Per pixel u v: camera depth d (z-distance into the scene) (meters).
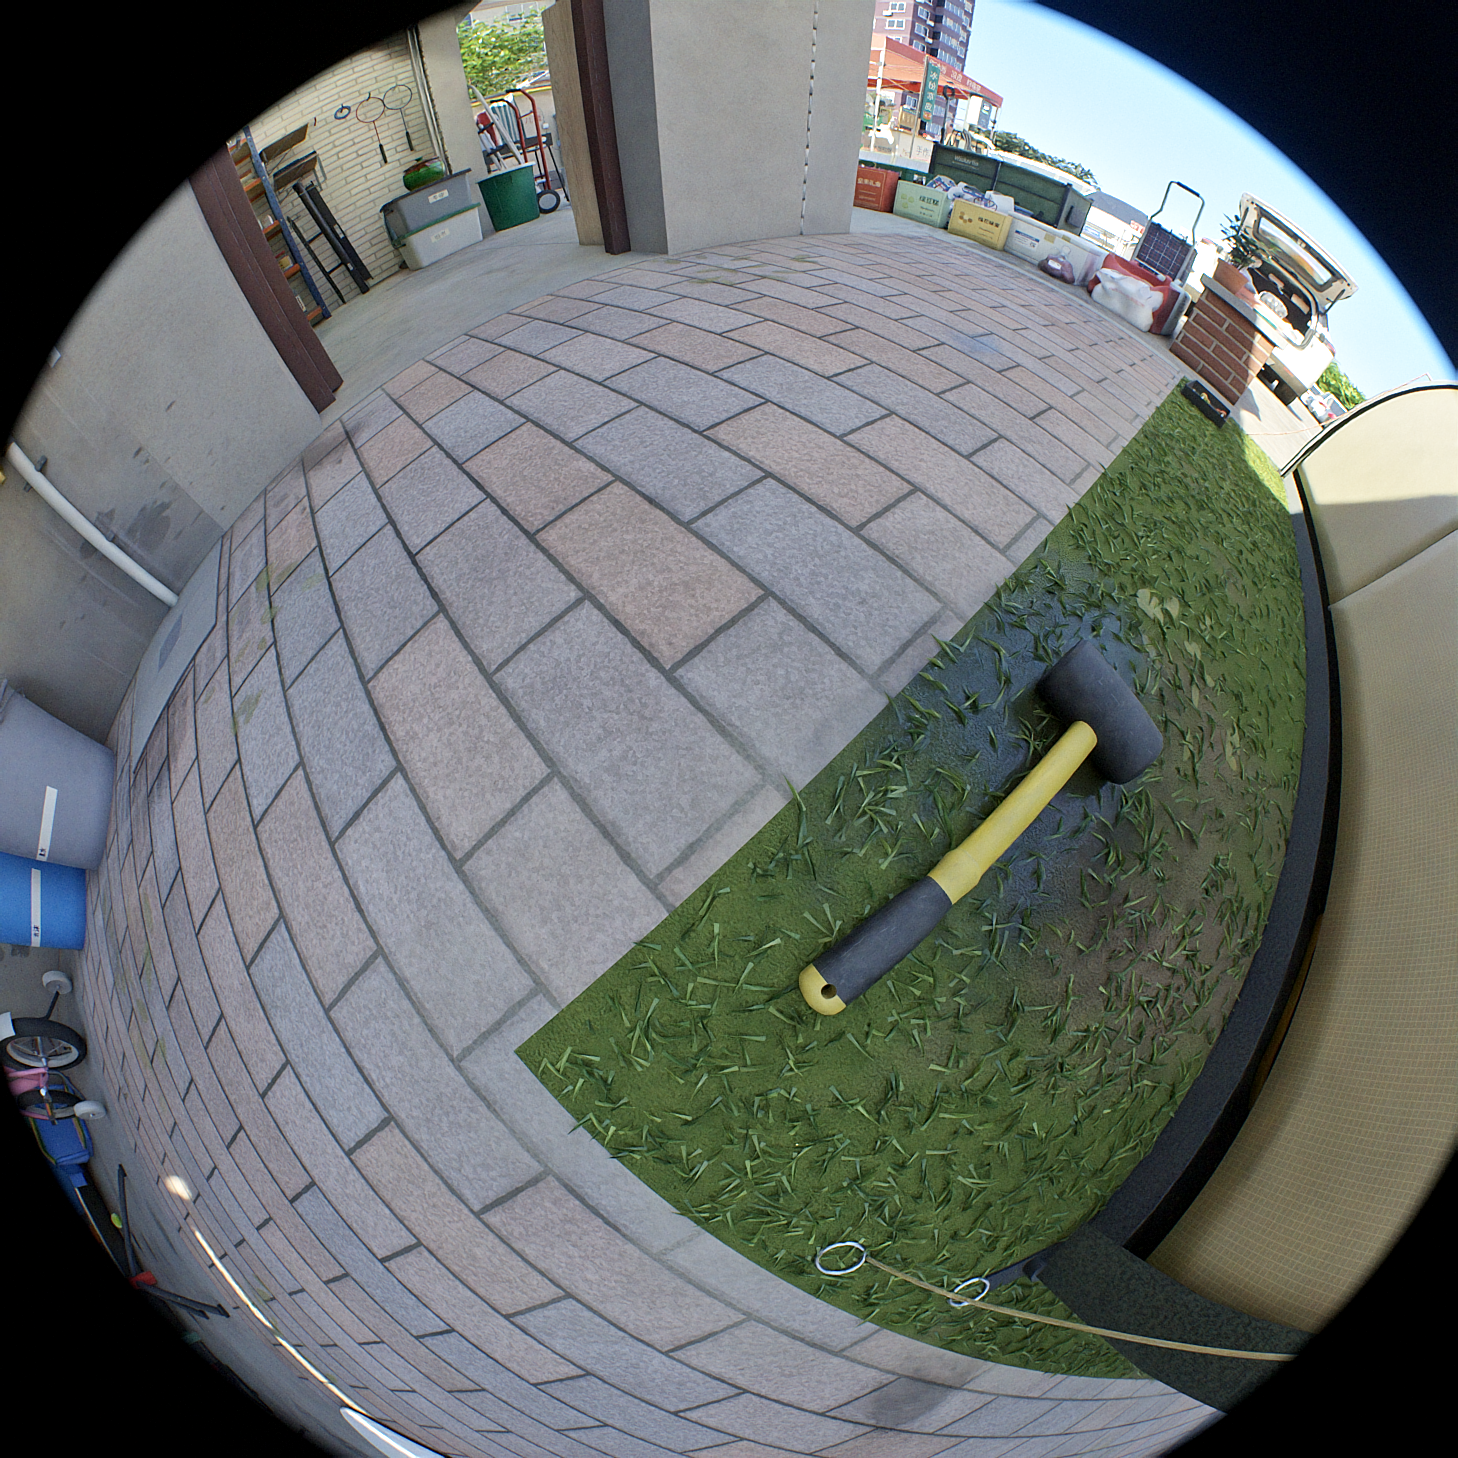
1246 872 0.268
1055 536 0.365
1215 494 0.442
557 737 0.300
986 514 0.367
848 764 0.296
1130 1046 0.233
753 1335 0.166
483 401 0.438
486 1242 0.186
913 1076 0.239
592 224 0.663
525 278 0.653
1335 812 0.276
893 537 0.353
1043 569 0.350
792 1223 0.204
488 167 1.215
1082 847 0.280
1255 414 0.783
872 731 0.303
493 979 0.254
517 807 0.286
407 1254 0.166
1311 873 0.216
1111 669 0.259
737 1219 0.208
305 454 0.458
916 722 0.303
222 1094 0.182
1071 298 0.768
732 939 0.263
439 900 0.267
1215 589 0.362
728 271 0.587
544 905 0.269
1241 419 0.673
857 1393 0.128
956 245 0.865
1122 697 0.252
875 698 0.310
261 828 0.275
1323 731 0.272
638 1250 0.196
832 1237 0.201
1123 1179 0.193
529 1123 0.225
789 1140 0.227
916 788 0.292
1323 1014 0.120
